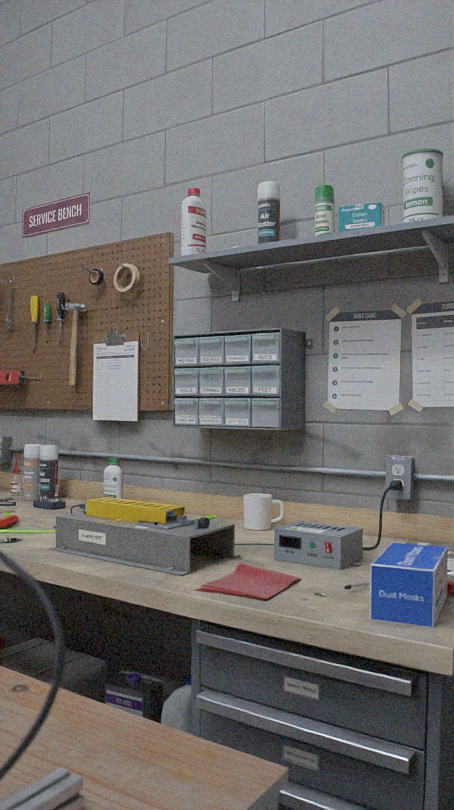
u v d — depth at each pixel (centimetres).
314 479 193.5
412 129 176.6
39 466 245.4
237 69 208.7
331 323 190.1
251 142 205.8
